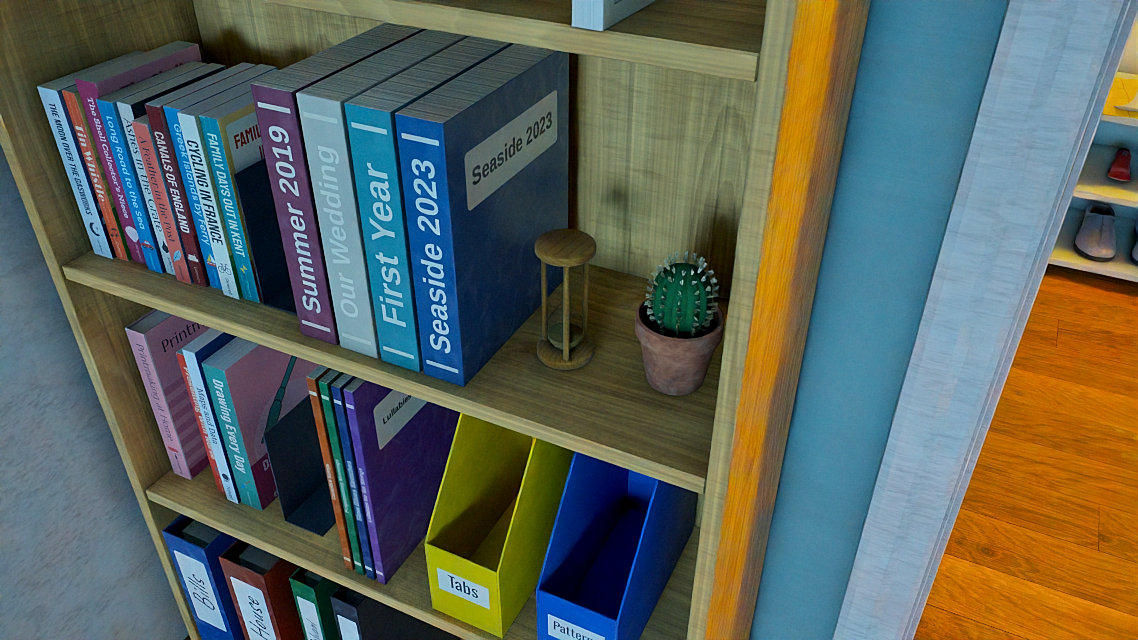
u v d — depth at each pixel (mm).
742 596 1033
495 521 1160
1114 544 1716
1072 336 2274
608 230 986
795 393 992
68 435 1139
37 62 928
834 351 975
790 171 620
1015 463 1896
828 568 1146
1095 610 1592
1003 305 848
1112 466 1890
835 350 974
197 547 1179
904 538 1043
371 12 645
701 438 781
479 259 799
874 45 794
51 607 1185
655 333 783
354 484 1000
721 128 865
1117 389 2101
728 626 984
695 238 942
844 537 1107
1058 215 841
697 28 578
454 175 723
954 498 1006
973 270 838
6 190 983
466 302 797
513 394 829
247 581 1165
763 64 535
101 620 1270
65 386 1116
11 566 1113
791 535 1145
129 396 1150
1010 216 802
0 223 987
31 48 919
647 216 954
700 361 800
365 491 997
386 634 1196
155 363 1119
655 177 925
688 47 554
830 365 987
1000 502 1804
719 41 557
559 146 890
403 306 815
